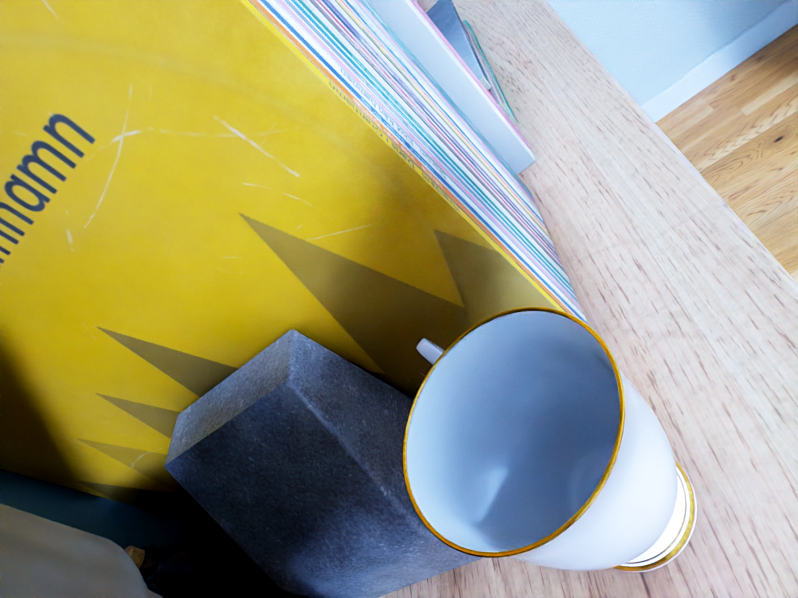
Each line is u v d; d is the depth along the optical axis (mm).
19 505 328
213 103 168
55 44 152
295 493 243
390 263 223
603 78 392
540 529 213
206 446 247
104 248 205
